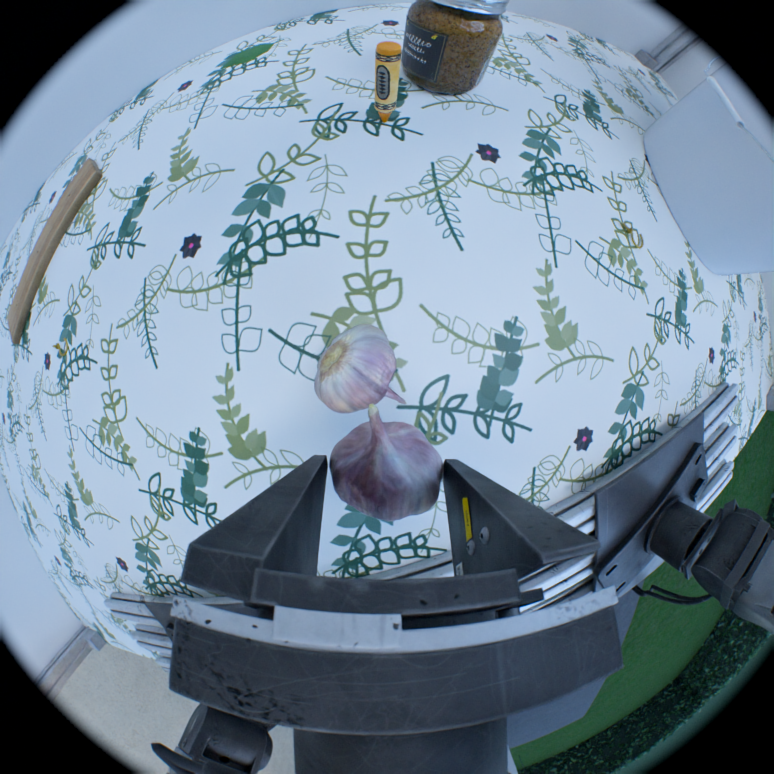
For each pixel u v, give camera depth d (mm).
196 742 61
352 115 194
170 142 182
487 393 223
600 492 200
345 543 229
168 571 225
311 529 103
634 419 235
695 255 224
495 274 215
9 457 194
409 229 208
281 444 218
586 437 232
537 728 1375
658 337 229
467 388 222
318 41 176
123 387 205
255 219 201
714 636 1603
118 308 198
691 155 134
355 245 208
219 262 202
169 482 216
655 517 196
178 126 180
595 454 235
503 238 213
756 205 84
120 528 217
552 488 235
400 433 142
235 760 65
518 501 89
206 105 180
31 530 208
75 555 217
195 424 213
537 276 217
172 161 186
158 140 180
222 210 197
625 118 202
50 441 202
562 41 182
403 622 53
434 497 134
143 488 215
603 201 213
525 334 221
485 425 225
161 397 209
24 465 199
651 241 219
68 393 200
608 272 220
